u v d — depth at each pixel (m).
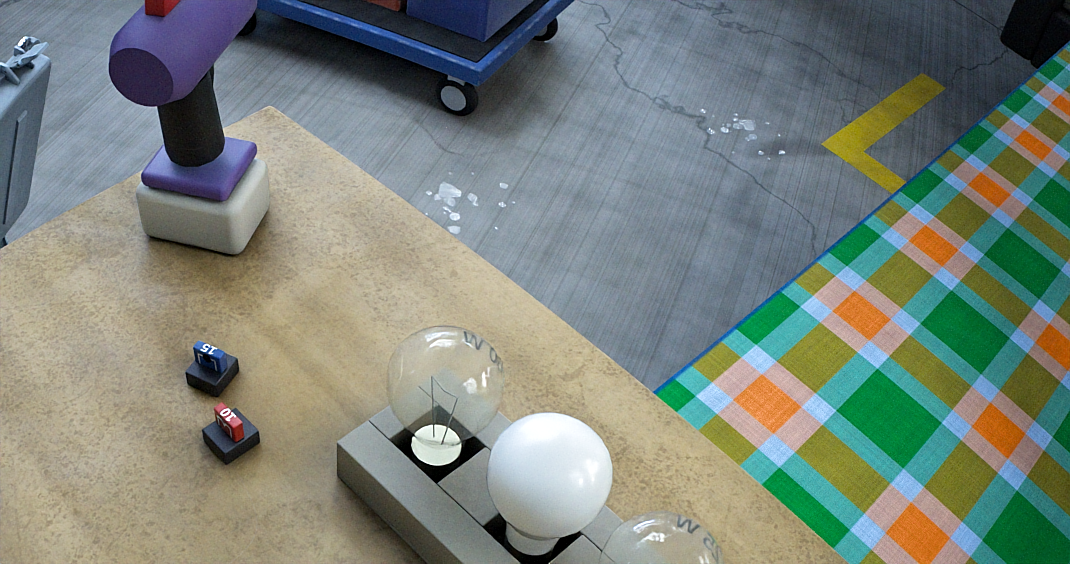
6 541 0.553
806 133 2.131
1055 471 0.773
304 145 0.723
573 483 0.443
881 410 0.811
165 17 0.513
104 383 0.609
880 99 2.225
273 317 0.633
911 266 0.906
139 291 0.648
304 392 0.601
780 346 0.849
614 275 1.877
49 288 0.653
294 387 0.603
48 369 0.616
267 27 2.353
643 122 2.135
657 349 1.778
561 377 0.603
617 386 0.599
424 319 0.629
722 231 1.944
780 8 2.444
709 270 1.885
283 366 0.612
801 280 0.892
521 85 2.206
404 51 2.046
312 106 2.168
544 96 2.183
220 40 0.541
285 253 0.663
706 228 1.948
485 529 0.520
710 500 0.556
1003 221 0.949
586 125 2.125
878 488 0.769
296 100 2.182
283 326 0.629
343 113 2.152
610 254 1.907
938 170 0.991
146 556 0.546
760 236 1.938
